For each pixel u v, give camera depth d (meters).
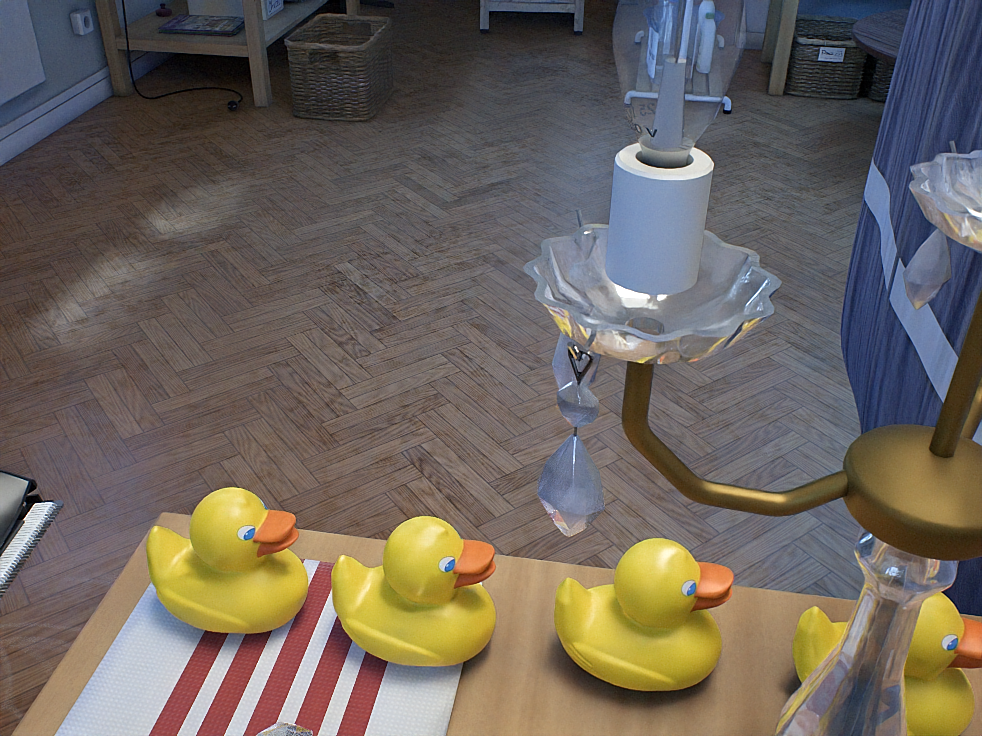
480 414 2.020
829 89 3.760
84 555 1.665
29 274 2.505
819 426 1.999
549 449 1.925
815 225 2.811
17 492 0.294
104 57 3.647
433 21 4.691
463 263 2.586
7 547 0.285
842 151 3.308
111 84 3.699
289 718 0.516
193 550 0.558
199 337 2.259
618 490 1.824
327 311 2.366
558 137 3.387
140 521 1.738
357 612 0.531
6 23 2.935
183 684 0.533
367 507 1.776
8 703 1.413
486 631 0.531
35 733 0.508
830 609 0.586
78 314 2.340
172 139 3.326
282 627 0.567
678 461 0.322
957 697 0.487
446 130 3.432
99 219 2.786
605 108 3.651
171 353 2.200
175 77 3.905
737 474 1.867
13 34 2.973
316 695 0.528
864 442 0.325
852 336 1.052
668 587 0.492
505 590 0.596
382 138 3.358
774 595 0.595
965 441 0.318
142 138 3.330
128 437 1.941
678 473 0.322
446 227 2.770
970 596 0.677
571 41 4.422
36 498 0.301
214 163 3.150
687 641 0.513
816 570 1.657
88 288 2.447
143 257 2.592
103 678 0.536
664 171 0.258
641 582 0.495
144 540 0.629
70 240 2.671
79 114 3.511
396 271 2.543
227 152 3.231
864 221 1.021
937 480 0.301
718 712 0.524
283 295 2.429
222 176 3.060
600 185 3.037
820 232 2.772
